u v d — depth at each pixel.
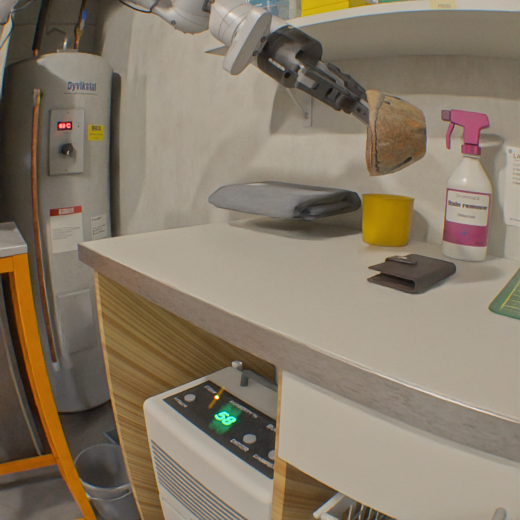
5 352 1.117
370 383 0.282
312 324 0.365
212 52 0.770
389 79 0.743
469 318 0.373
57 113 1.223
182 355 0.870
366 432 0.302
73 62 1.221
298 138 0.938
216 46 0.737
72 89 1.251
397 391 0.266
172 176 1.338
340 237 0.767
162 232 0.779
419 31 0.533
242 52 0.429
